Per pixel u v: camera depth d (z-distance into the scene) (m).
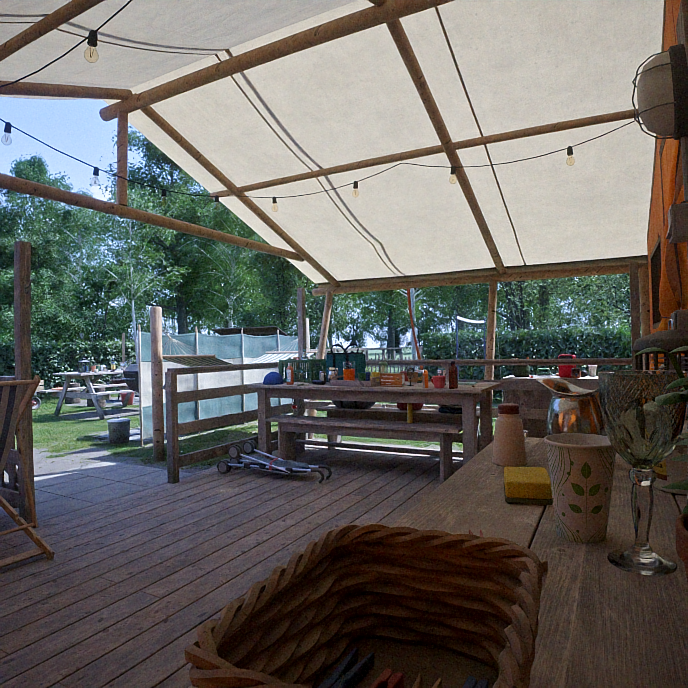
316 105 3.680
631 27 2.720
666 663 0.324
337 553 0.371
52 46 2.553
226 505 3.551
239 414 4.937
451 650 0.343
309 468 4.223
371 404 5.273
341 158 4.259
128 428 6.001
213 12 2.554
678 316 1.067
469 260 5.581
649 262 4.200
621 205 4.278
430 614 0.353
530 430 4.889
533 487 0.682
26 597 2.177
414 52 3.163
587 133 3.557
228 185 4.751
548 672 0.324
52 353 11.705
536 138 3.696
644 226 4.516
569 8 2.671
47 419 8.071
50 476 4.382
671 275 2.615
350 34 3.095
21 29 2.303
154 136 4.255
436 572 0.359
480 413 4.405
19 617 2.003
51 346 11.671
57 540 2.874
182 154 4.440
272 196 4.952
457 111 3.575
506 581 0.333
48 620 1.987
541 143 3.730
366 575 0.376
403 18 2.943
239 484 4.104
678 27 1.100
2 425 2.632
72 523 3.169
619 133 3.504
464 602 0.348
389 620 0.364
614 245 4.858
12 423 2.674
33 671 1.648
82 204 3.503
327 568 0.359
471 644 0.340
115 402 10.724
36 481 4.207
